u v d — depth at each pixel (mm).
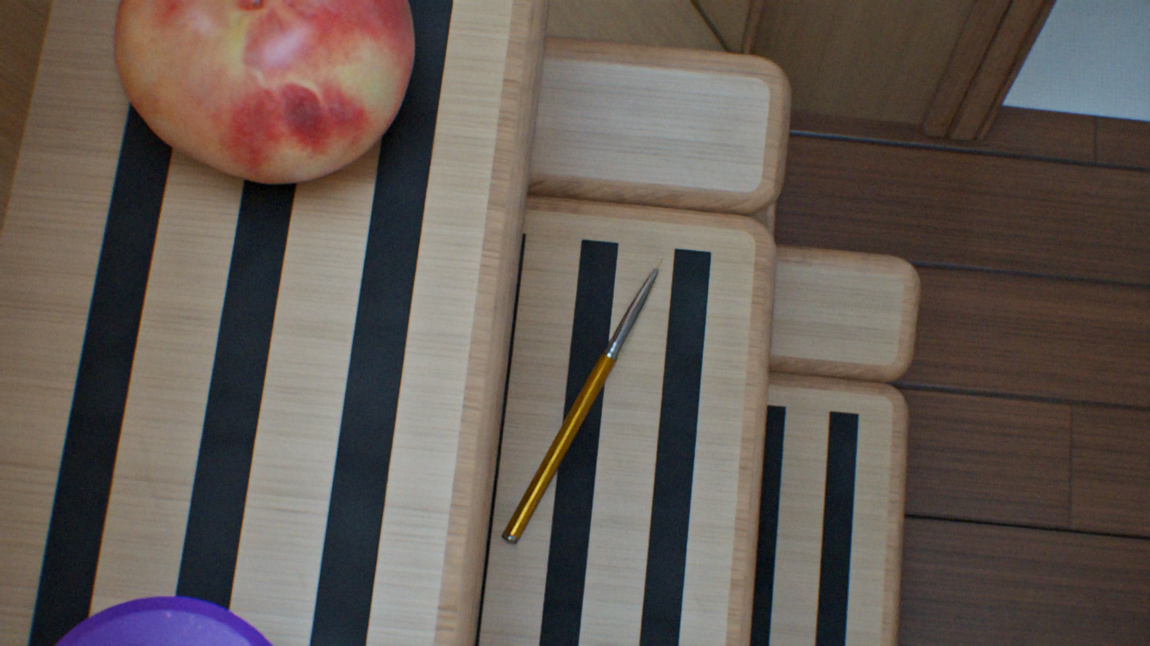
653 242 883
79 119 630
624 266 879
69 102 632
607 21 1117
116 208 619
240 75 551
